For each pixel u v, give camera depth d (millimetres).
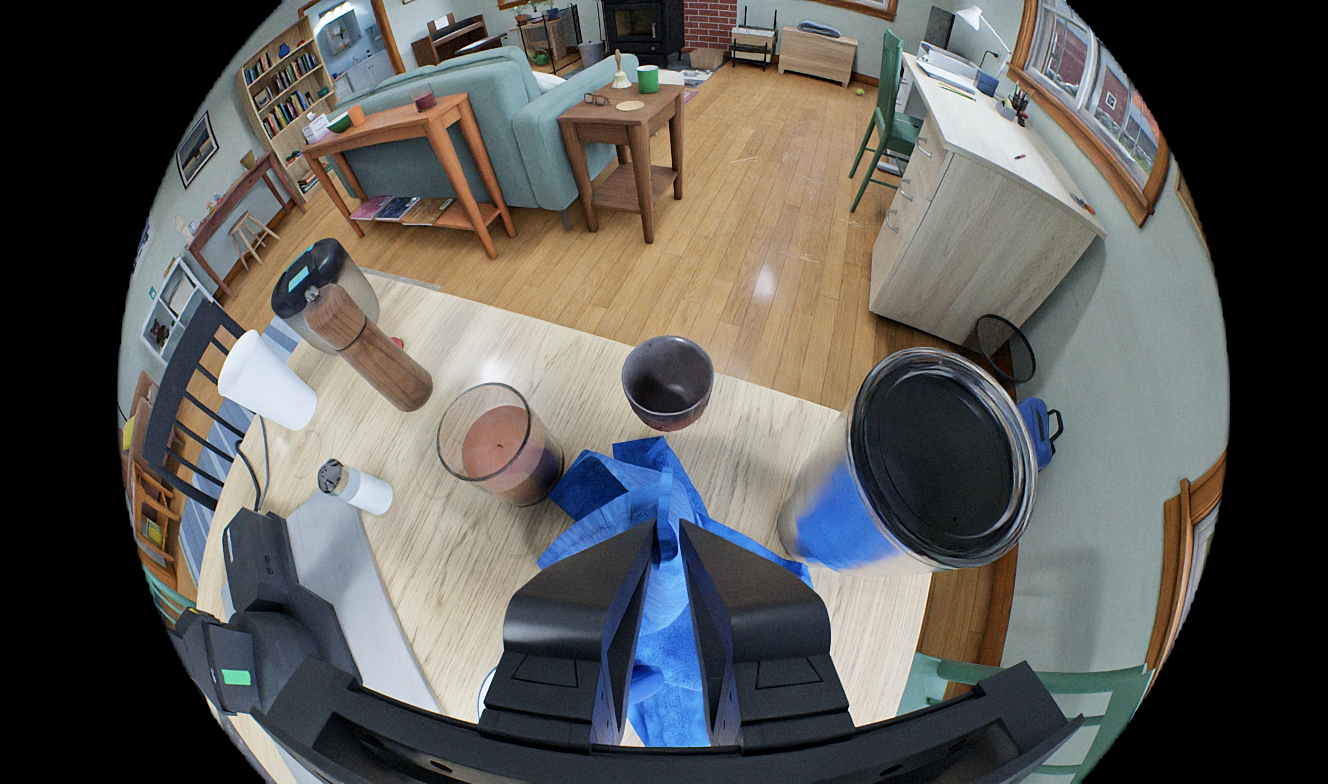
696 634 99
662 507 135
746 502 320
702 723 227
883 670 244
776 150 1967
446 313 437
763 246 1543
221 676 98
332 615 252
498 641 267
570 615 62
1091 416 662
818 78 2768
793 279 1447
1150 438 420
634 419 360
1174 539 253
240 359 290
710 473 333
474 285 1509
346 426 366
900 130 1291
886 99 1253
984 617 831
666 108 1224
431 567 295
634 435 352
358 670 235
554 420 362
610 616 67
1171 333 359
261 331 1539
